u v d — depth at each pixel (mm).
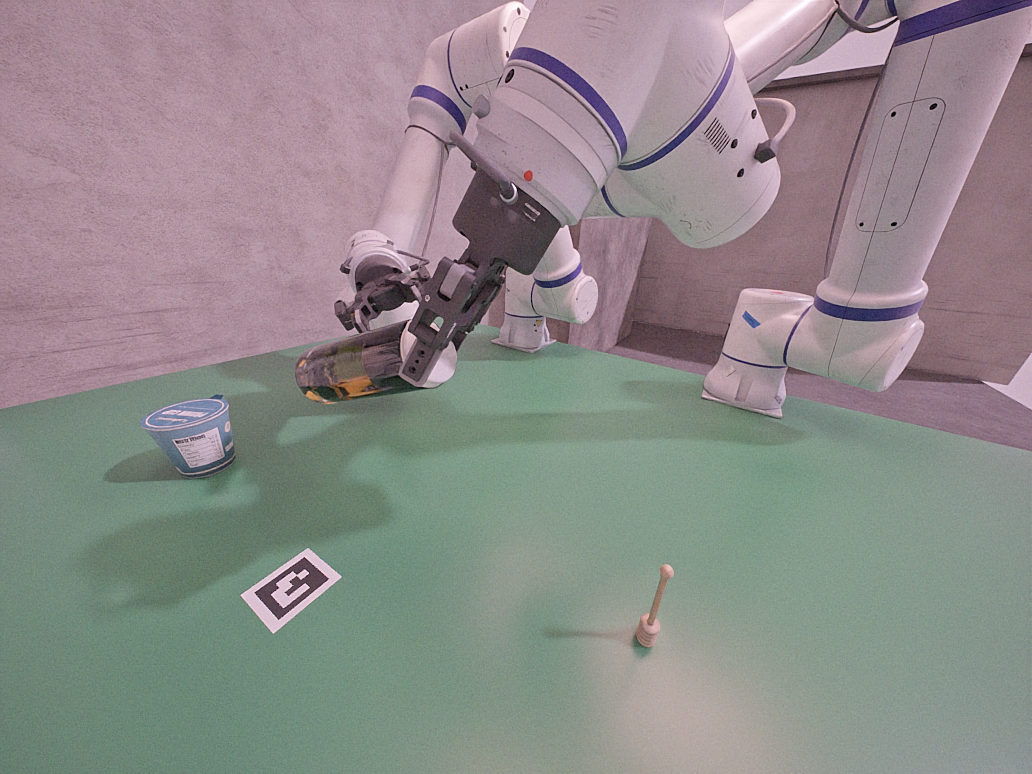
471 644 339
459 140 190
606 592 397
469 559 427
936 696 320
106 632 331
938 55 437
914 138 485
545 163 205
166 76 1068
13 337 959
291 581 387
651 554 448
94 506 470
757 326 809
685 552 454
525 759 266
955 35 422
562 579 409
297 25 1305
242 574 392
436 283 213
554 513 506
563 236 912
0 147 870
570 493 547
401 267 528
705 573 427
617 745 277
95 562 396
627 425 760
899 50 470
